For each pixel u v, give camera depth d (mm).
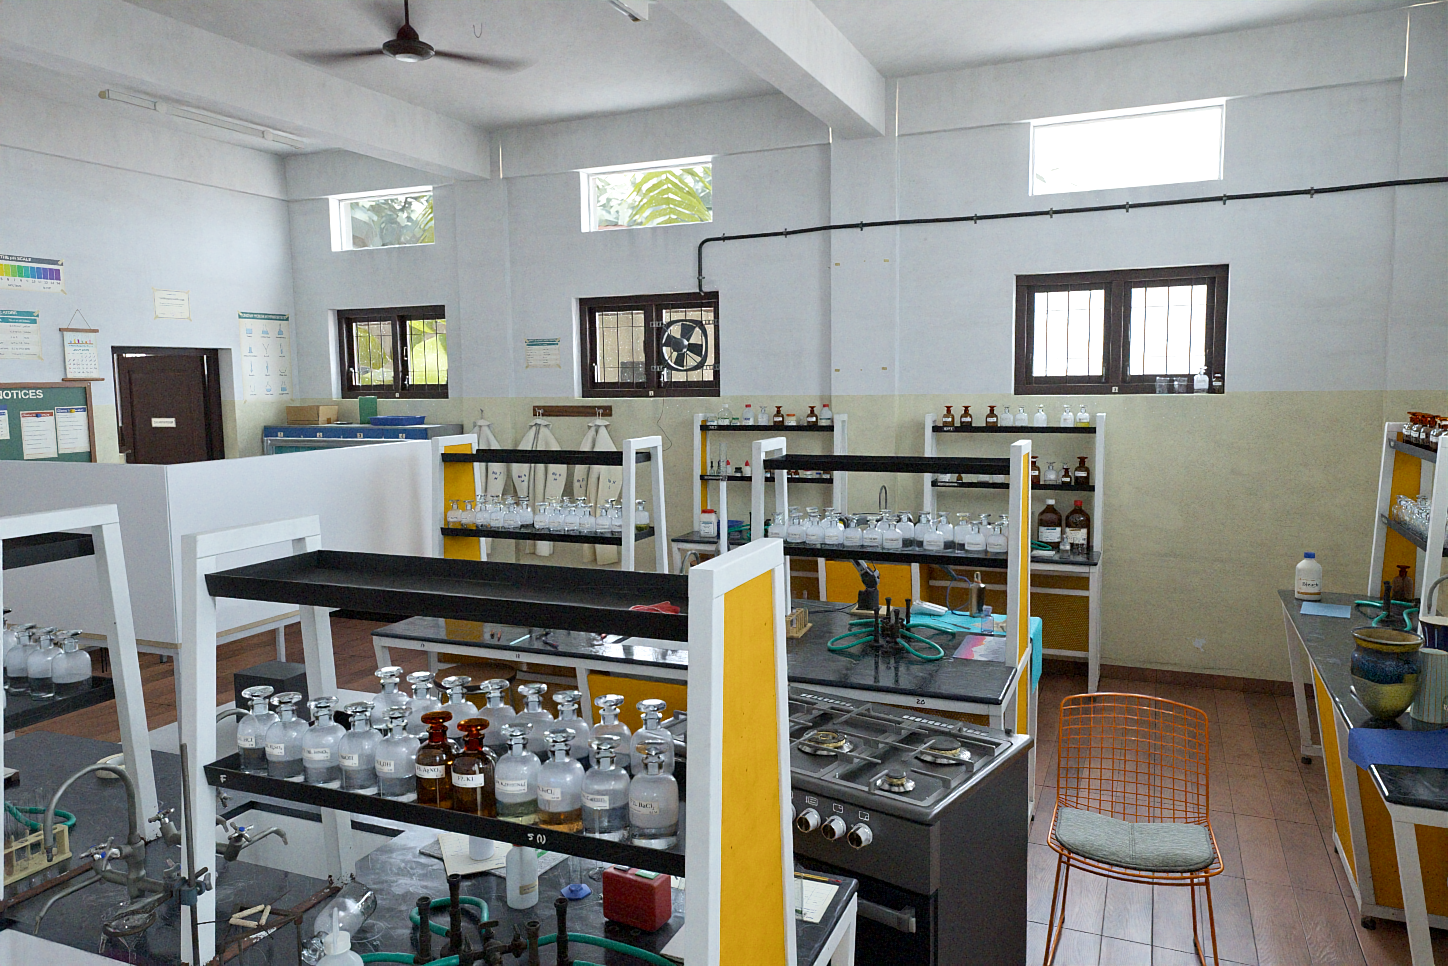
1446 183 5254
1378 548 4631
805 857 2556
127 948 1925
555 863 2210
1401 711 3010
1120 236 5926
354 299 8195
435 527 4623
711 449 7082
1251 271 5683
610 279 7266
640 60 5851
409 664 6719
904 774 2509
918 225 6374
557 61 5849
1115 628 6145
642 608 1605
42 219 6568
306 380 8477
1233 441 5798
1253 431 5754
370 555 1978
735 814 1509
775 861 1676
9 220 6385
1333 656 3709
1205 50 5616
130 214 7113
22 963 2034
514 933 1944
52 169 6620
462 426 7883
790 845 1721
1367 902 3421
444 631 4258
